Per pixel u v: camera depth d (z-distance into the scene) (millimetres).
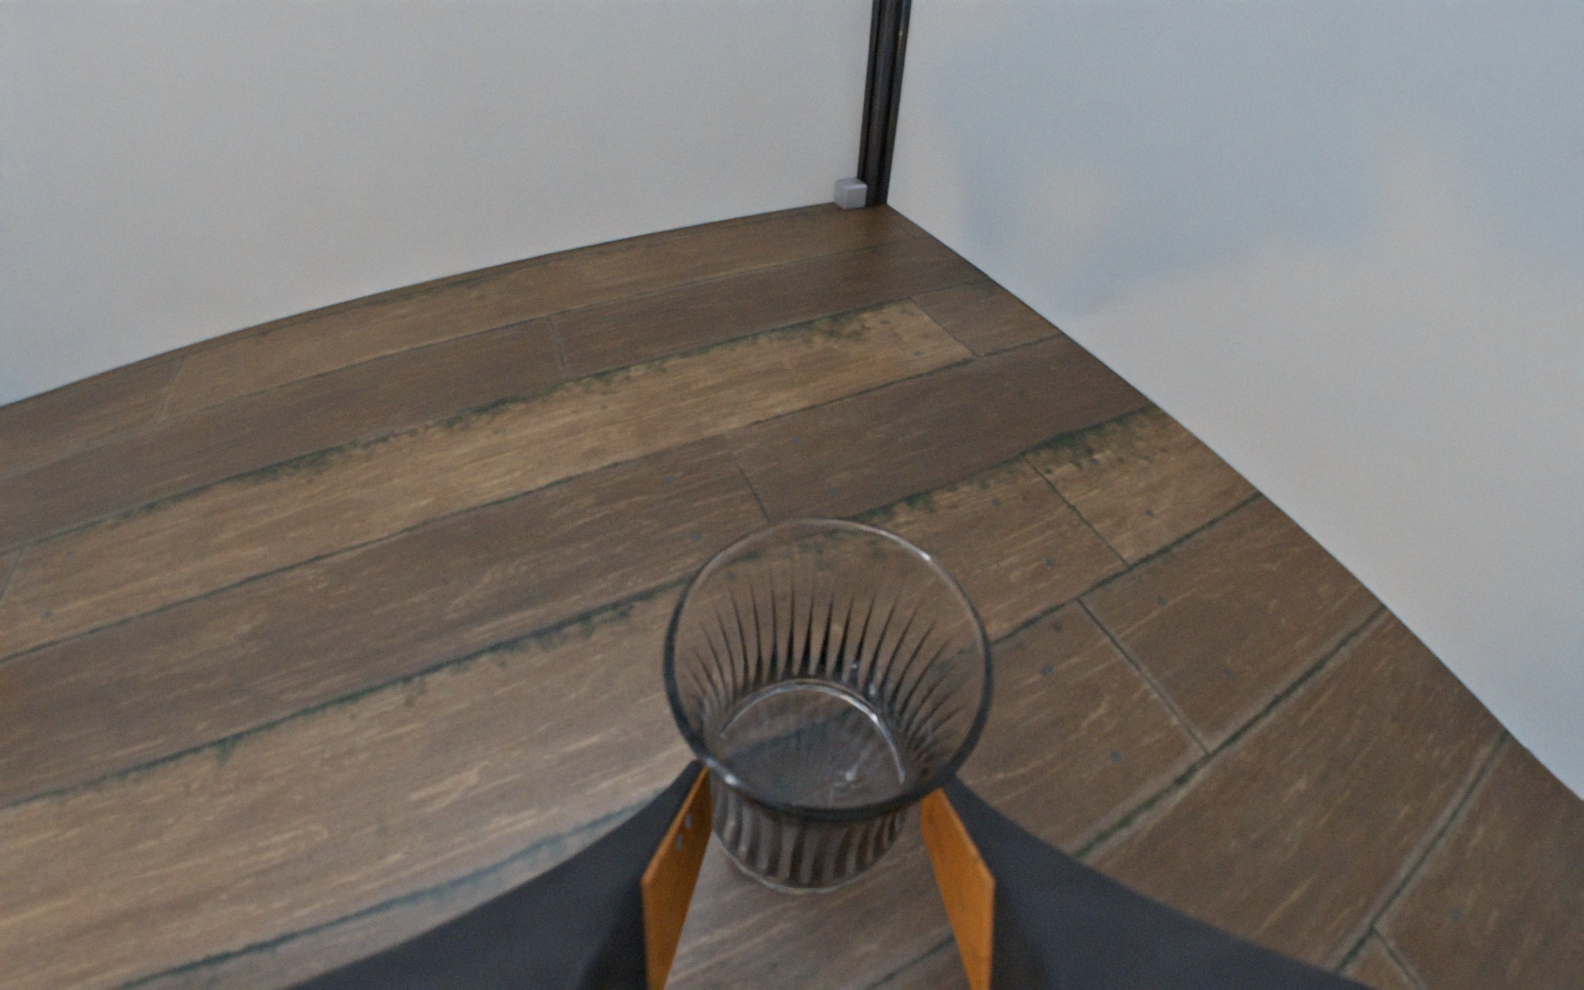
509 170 348
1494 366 158
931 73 368
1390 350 189
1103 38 255
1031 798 168
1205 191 238
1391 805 158
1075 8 261
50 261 258
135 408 283
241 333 332
